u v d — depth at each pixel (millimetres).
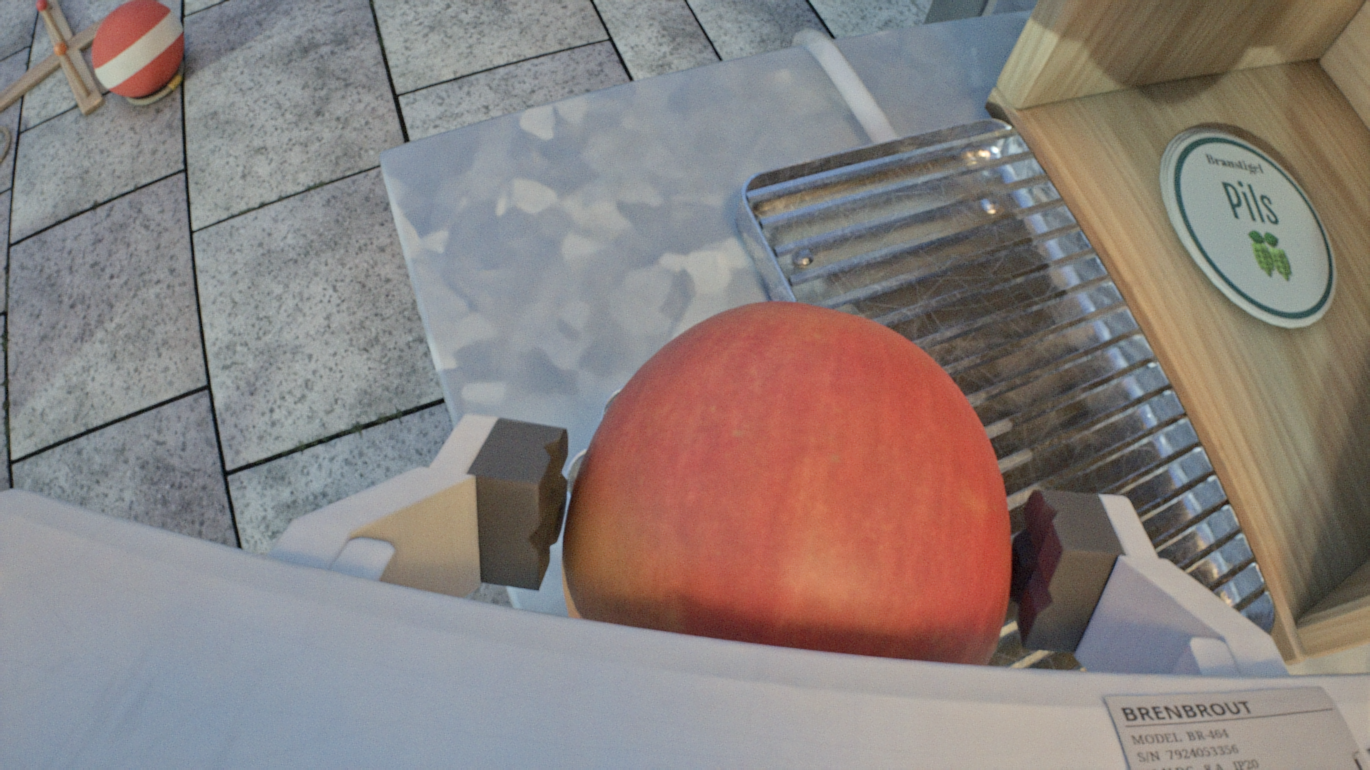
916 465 105
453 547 109
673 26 1540
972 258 316
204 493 1126
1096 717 67
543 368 312
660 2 1564
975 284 338
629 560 105
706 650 74
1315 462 303
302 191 1343
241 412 1179
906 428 107
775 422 105
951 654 104
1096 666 108
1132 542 106
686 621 101
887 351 117
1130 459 314
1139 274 330
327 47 1468
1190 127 370
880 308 329
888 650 99
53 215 1283
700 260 335
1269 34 366
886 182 354
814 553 98
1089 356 305
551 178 345
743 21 1562
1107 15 308
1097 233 335
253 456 1156
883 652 99
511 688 67
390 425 1194
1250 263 332
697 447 106
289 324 1241
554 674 69
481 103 1433
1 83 1404
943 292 335
